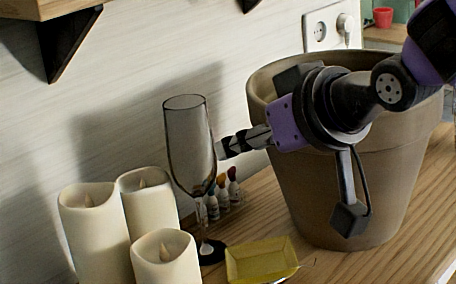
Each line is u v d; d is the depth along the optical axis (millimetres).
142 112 815
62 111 720
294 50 1037
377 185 675
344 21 1088
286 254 741
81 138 749
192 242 637
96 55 739
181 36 838
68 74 715
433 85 376
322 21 1064
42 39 665
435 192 860
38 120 697
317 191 694
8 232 696
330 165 660
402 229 784
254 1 895
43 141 708
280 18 990
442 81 370
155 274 615
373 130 621
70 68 715
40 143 706
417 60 369
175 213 744
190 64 862
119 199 661
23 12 512
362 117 424
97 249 649
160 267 613
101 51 743
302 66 476
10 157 678
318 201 704
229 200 869
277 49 1002
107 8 735
